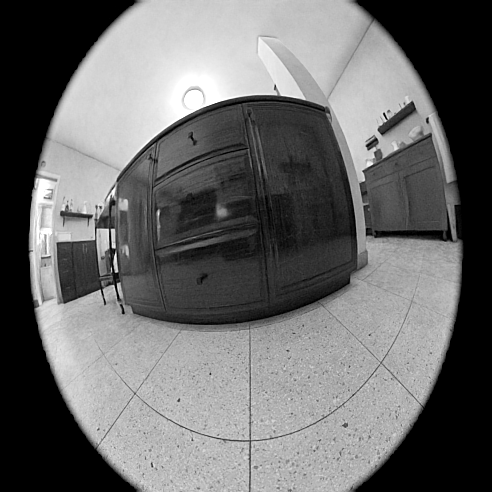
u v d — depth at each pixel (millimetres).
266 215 371
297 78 440
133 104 589
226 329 412
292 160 368
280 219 379
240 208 376
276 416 105
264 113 360
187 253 388
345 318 259
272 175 373
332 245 377
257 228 372
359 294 311
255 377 206
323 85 944
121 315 400
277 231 381
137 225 396
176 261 390
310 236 379
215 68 844
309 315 368
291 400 127
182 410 107
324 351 203
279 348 278
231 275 386
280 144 366
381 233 913
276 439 62
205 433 74
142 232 396
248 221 372
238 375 217
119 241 405
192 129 365
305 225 378
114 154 1046
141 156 369
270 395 153
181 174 371
